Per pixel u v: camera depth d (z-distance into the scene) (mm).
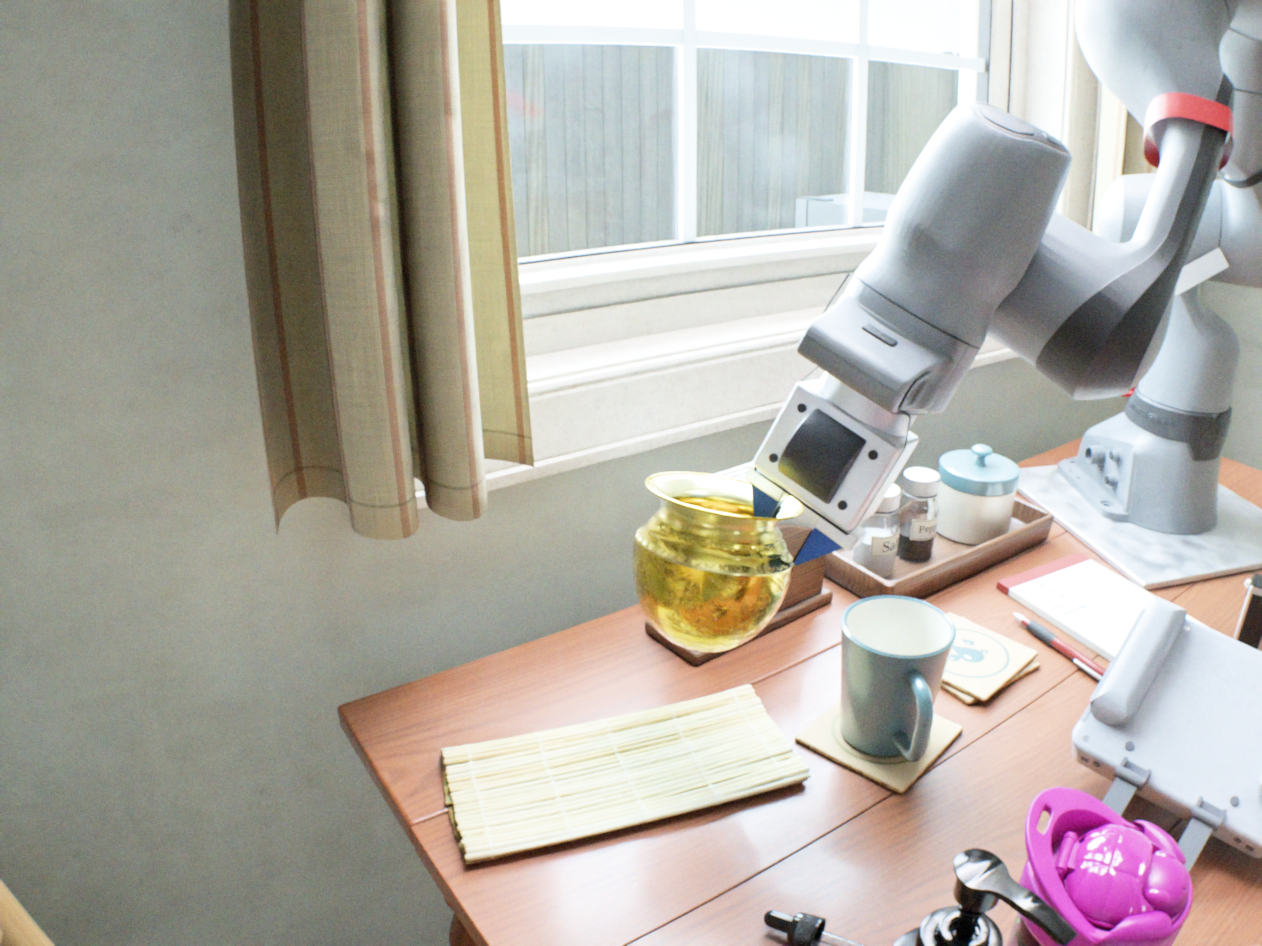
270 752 781
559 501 867
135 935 756
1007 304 540
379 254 526
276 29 536
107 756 692
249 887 813
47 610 629
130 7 525
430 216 539
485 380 697
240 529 702
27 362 568
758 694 720
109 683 676
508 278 651
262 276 588
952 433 1183
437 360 576
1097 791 589
